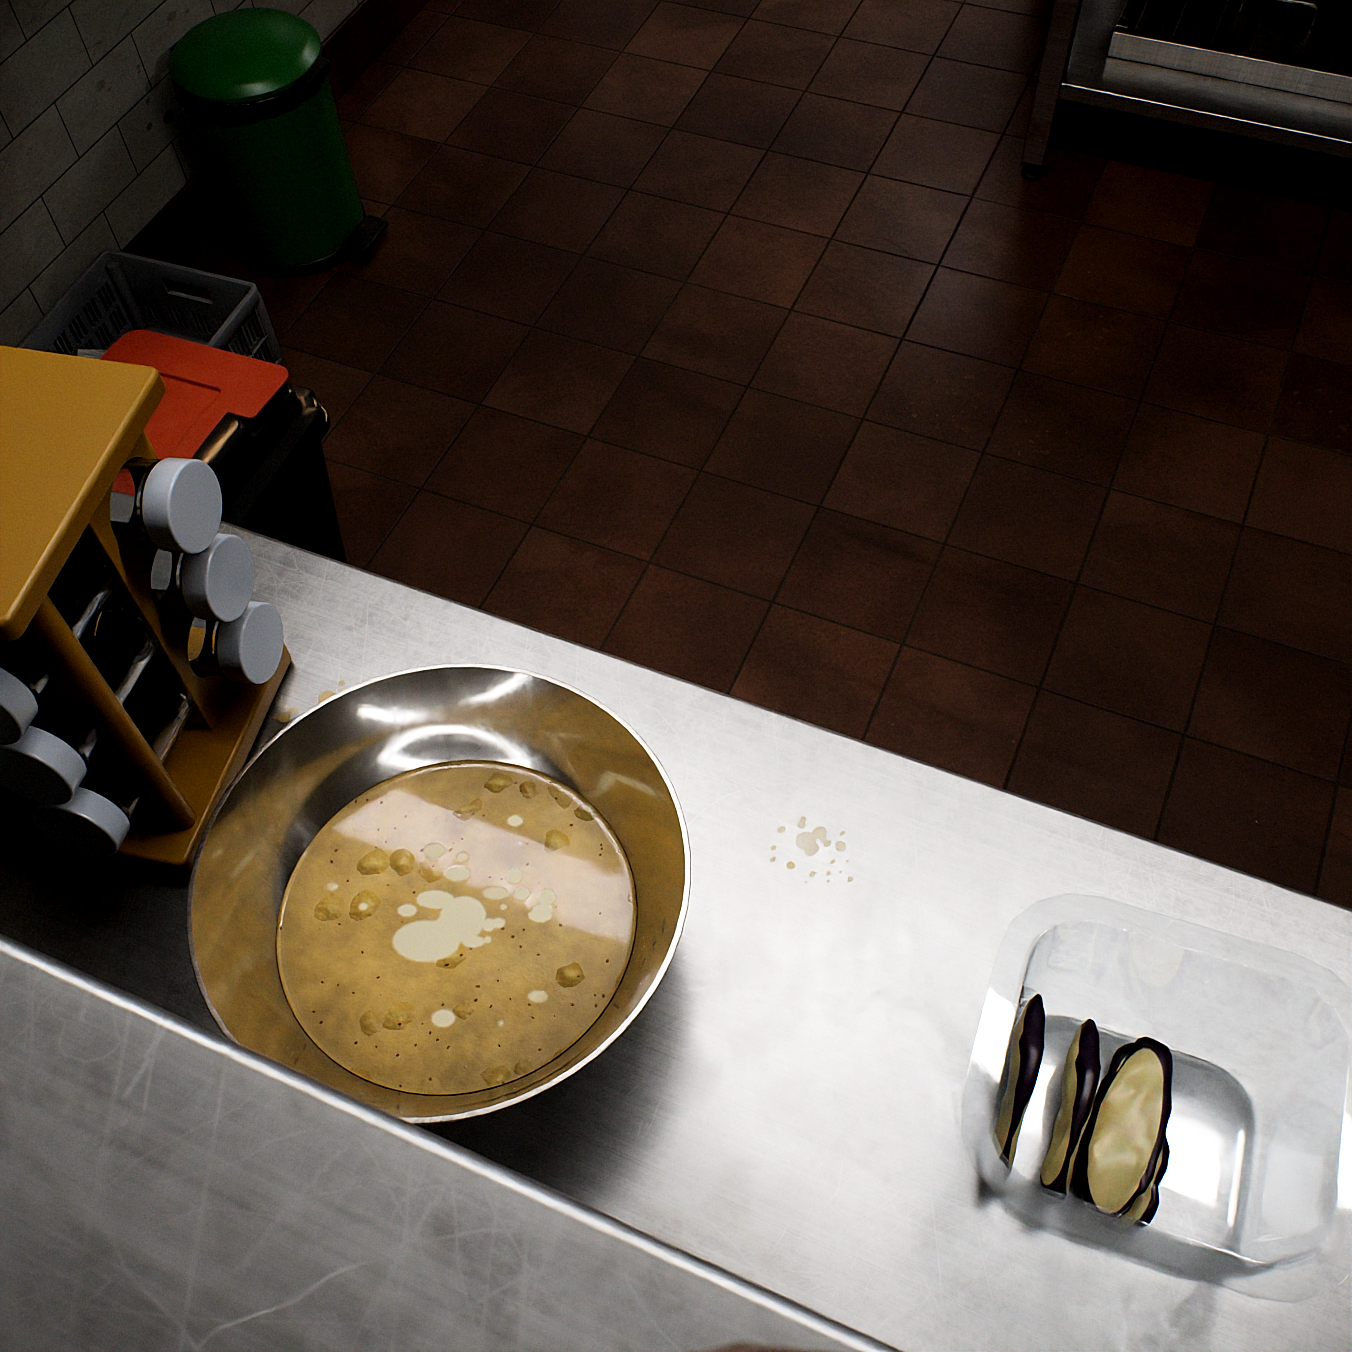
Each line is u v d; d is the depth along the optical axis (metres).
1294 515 2.072
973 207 2.498
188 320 2.353
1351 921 0.768
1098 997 0.751
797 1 2.890
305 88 2.230
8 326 2.188
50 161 2.159
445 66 2.823
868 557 2.067
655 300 2.403
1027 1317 0.665
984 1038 0.741
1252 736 1.866
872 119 2.656
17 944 0.220
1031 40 2.772
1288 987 0.749
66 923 0.806
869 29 2.821
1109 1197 0.668
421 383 2.318
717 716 0.862
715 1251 0.689
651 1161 0.714
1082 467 2.144
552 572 2.081
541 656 0.894
